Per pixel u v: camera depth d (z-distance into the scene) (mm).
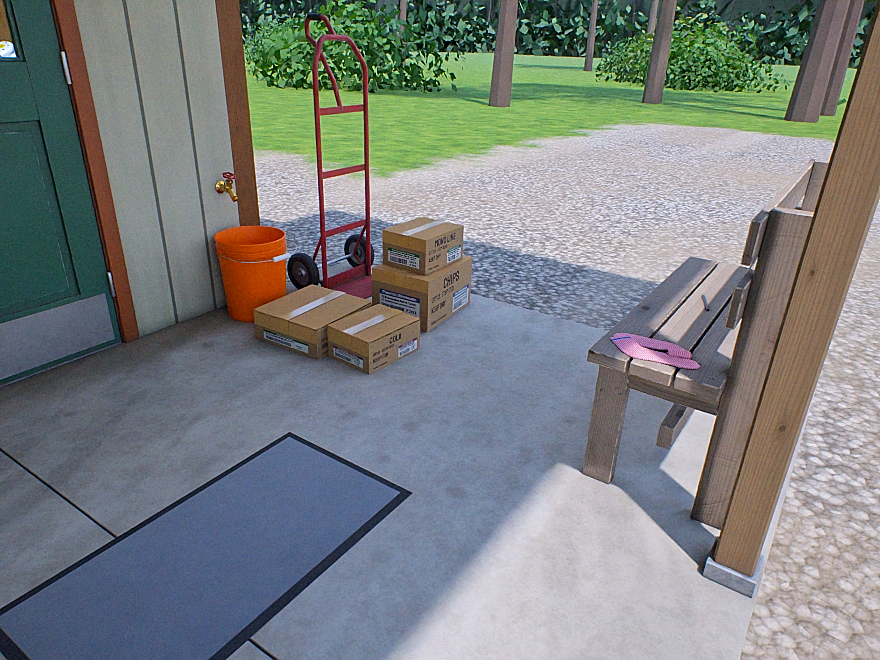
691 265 2279
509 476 1858
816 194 1980
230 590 1443
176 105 2486
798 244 1345
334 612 1404
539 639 1357
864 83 1048
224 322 2777
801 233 1335
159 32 2356
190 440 1974
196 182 2650
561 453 1969
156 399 2186
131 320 2557
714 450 1611
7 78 2000
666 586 1501
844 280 1158
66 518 1649
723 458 1605
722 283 2116
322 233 2978
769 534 1672
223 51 2593
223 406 2157
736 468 1594
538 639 1357
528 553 1582
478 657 1314
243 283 2696
